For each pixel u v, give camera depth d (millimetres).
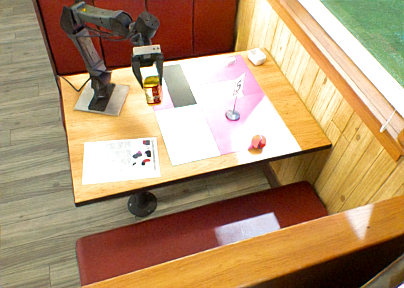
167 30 2215
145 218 2136
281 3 1746
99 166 1445
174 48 2314
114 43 2163
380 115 1295
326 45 1548
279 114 1707
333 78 1503
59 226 2068
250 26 2190
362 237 1024
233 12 2277
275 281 993
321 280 1180
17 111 2602
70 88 1716
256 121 1665
